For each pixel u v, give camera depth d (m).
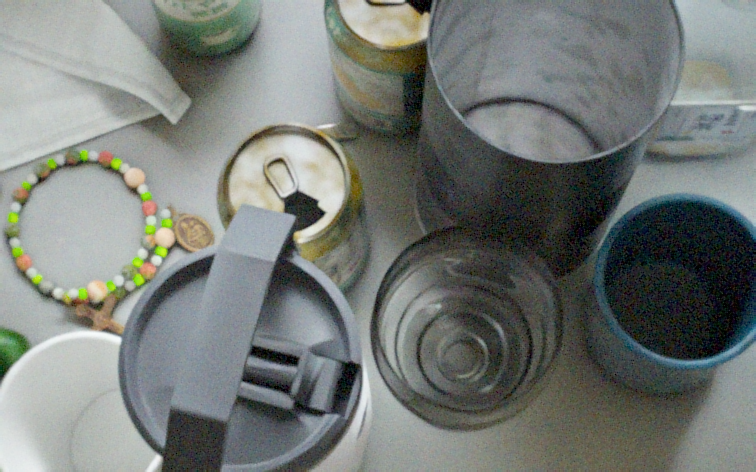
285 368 0.634
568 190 0.718
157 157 0.898
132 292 0.881
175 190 0.893
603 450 0.857
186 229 0.883
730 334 0.834
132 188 0.894
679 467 0.854
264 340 0.635
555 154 0.889
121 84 0.889
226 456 0.628
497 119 0.894
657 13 0.722
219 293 0.582
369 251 0.884
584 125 0.888
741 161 0.891
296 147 0.775
